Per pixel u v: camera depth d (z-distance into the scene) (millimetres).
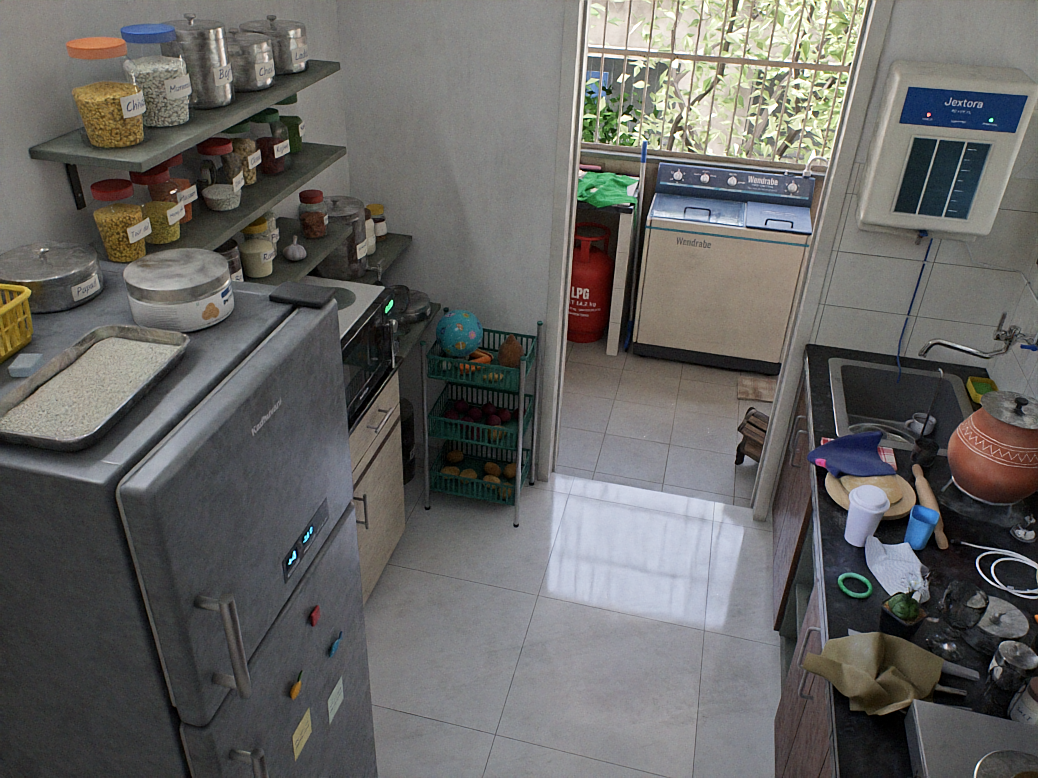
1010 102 2352
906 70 2430
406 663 2891
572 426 4084
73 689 1407
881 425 2976
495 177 3083
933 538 2239
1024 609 2039
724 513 3581
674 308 4420
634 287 4643
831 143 7459
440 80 2955
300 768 1798
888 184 2539
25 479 1162
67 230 1854
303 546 1627
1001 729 1645
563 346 3449
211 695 1369
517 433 3240
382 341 2729
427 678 2842
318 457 1634
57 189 1808
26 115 1700
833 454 2470
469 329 3184
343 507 1802
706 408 4245
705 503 3632
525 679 2849
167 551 1183
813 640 2230
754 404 4286
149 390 1308
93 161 1692
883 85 2622
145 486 1130
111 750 1477
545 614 3089
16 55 1655
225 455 1293
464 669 2876
